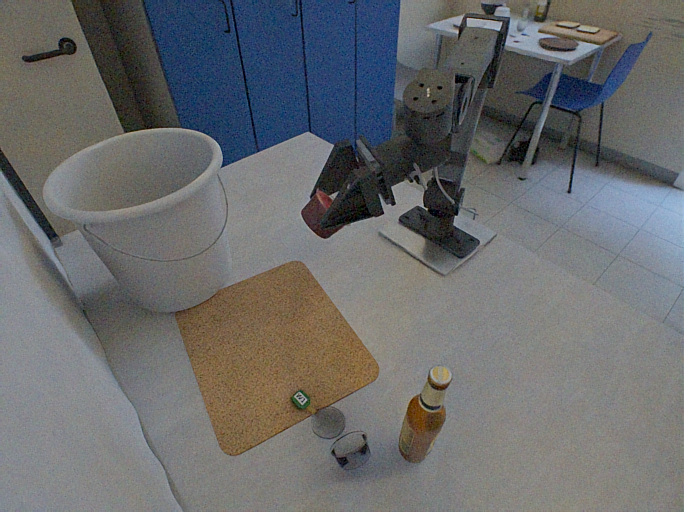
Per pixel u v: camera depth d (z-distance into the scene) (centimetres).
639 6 204.9
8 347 27.7
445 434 60.2
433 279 83.6
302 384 66.7
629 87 226.6
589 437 58.9
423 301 79.4
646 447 57.4
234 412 63.5
